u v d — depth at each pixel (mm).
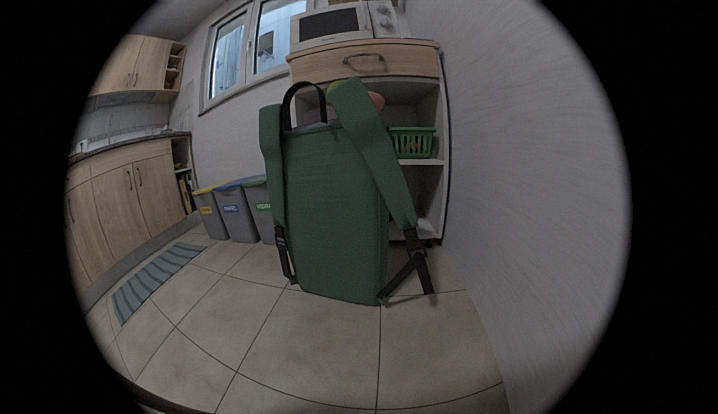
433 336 315
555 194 127
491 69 200
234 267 643
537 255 166
